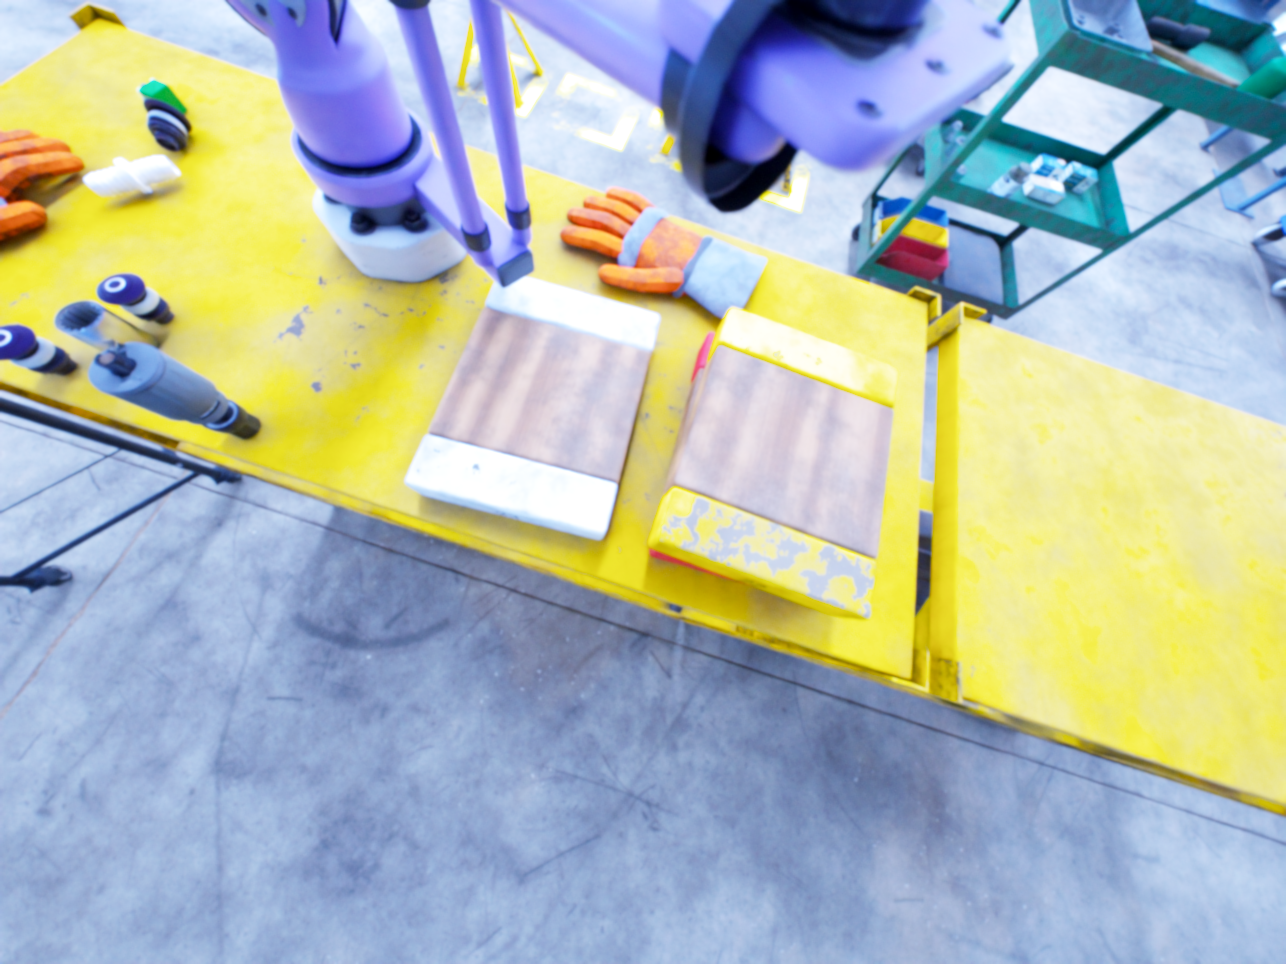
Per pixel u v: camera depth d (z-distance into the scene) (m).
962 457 0.439
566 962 0.957
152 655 1.053
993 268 1.703
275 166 0.454
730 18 0.067
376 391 0.381
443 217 0.352
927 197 1.327
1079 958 1.084
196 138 0.453
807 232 1.879
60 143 0.410
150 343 0.363
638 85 0.094
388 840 0.990
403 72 1.899
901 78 0.071
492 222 0.351
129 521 1.148
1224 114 0.991
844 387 0.352
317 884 0.949
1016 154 1.456
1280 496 0.476
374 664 1.107
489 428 0.341
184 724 1.015
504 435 0.340
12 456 1.166
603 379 0.370
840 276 0.506
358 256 0.394
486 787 1.048
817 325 0.475
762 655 1.239
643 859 1.039
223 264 0.405
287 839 0.968
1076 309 1.933
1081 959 1.084
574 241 0.453
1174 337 1.953
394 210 0.376
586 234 0.446
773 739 1.167
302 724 1.044
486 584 1.209
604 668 1.174
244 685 1.056
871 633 0.364
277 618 1.115
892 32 0.072
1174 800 1.248
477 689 1.118
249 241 0.418
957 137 1.445
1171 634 0.400
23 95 0.443
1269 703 0.389
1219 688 0.387
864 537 0.307
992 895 1.107
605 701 1.146
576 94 2.000
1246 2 2.909
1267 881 1.205
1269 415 1.857
